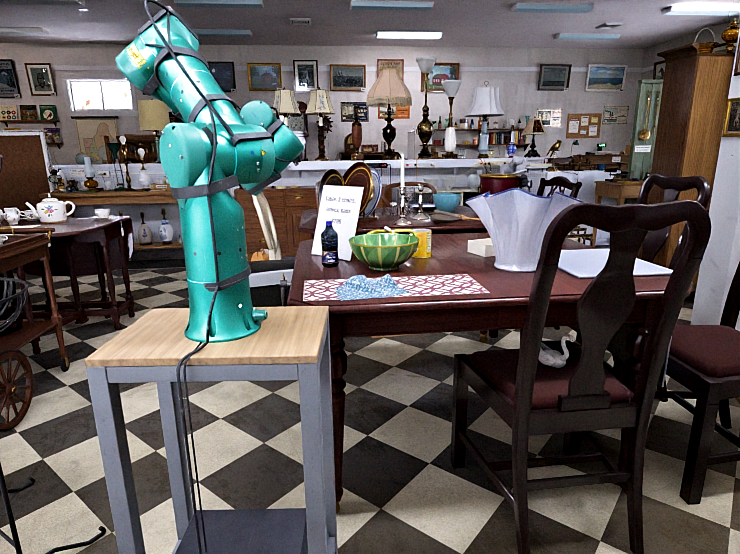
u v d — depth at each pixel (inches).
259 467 71.57
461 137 417.48
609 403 52.83
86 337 123.89
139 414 86.69
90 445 77.60
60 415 86.73
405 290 55.30
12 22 307.97
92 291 165.96
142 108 195.87
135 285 172.86
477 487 66.66
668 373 66.14
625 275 46.34
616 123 428.70
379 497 65.00
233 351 35.97
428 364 105.38
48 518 62.06
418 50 395.98
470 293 53.95
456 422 68.66
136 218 209.22
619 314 48.66
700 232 44.50
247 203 197.05
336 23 321.22
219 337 37.75
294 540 45.44
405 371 102.18
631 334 60.80
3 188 202.66
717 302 102.88
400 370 102.68
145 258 213.77
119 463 37.20
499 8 292.49
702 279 106.68
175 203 209.37
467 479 68.32
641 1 282.54
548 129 423.74
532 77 411.07
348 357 109.56
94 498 65.57
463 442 67.83
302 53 387.29
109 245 135.14
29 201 205.02
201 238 36.27
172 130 34.16
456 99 409.00
